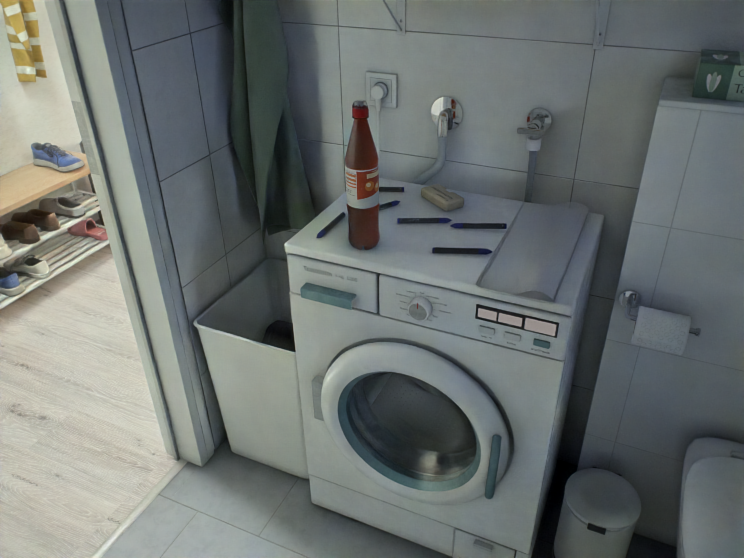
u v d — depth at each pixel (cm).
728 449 141.2
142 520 176.6
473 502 149.3
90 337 248.7
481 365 127.9
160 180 150.5
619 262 152.8
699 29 122.6
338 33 154.5
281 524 174.7
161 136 147.8
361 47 153.6
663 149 119.9
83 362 235.7
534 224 139.5
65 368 232.9
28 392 222.2
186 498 182.6
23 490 186.1
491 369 127.3
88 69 132.4
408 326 131.0
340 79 160.3
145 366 178.2
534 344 119.0
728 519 120.2
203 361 182.0
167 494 184.0
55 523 176.2
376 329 135.2
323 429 159.6
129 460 195.1
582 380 174.0
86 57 131.0
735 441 143.9
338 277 132.0
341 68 158.6
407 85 153.4
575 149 144.0
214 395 190.9
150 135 144.5
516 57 139.5
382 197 152.8
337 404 146.3
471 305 121.2
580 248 130.2
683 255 128.1
